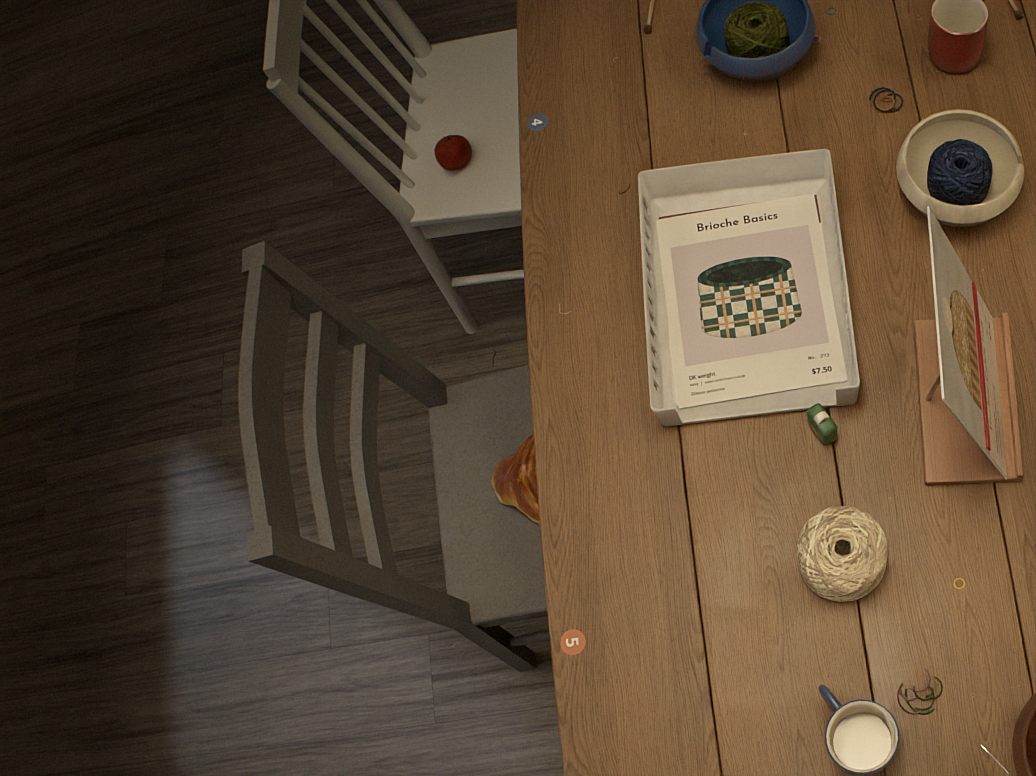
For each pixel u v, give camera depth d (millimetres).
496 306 2163
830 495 1292
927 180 1353
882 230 1369
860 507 1289
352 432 1359
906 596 1266
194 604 2027
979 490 1293
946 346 1054
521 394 1635
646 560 1275
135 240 2215
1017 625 1258
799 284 1343
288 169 2247
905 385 1322
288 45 1345
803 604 1264
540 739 1973
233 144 2267
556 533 1282
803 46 1362
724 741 1229
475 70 1772
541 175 1390
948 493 1292
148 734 1969
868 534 1214
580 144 1400
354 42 2324
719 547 1278
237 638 2012
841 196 1380
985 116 1322
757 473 1298
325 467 1249
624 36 1441
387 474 2084
